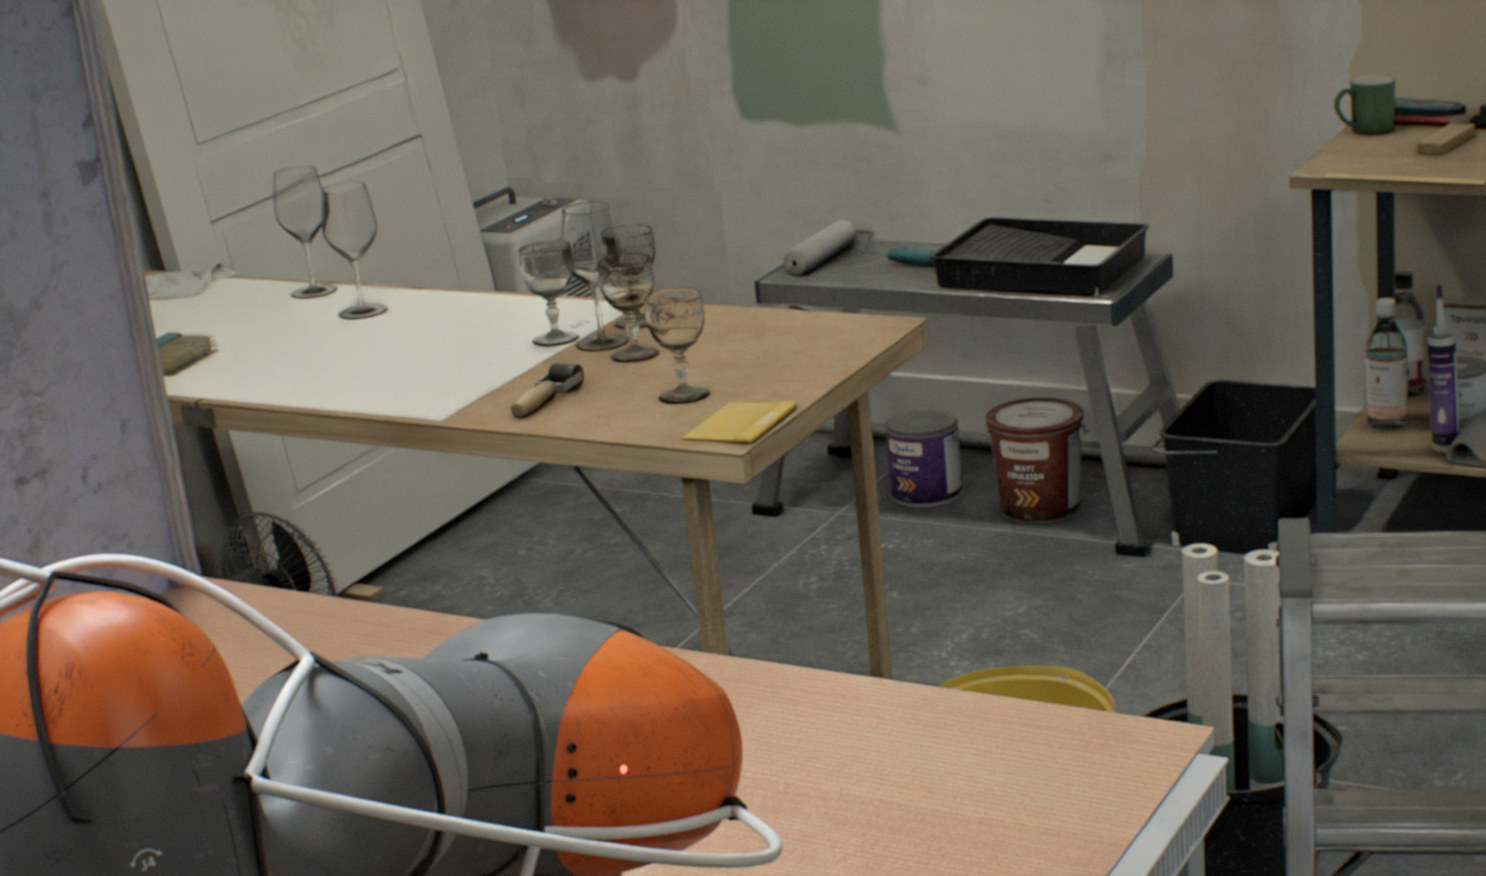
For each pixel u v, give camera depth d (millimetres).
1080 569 4499
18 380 2630
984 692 3533
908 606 4415
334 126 4731
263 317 3754
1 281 2594
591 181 5527
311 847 1224
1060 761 2252
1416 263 4670
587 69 5424
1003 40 4919
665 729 1458
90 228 2707
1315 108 4657
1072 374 5116
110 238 2736
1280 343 4866
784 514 4905
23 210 2613
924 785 2234
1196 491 4484
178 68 4363
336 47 4750
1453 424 4288
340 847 1241
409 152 4934
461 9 5421
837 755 2307
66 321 2686
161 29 4335
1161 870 2090
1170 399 4752
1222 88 4733
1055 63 4882
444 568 4803
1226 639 3134
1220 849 3172
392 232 4873
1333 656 4051
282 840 1206
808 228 5298
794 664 4227
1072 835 2120
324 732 1279
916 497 4868
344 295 3830
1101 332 5049
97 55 2670
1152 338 4709
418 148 4965
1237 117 4739
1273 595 3156
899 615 4381
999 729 2326
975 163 5048
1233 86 4720
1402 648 4053
